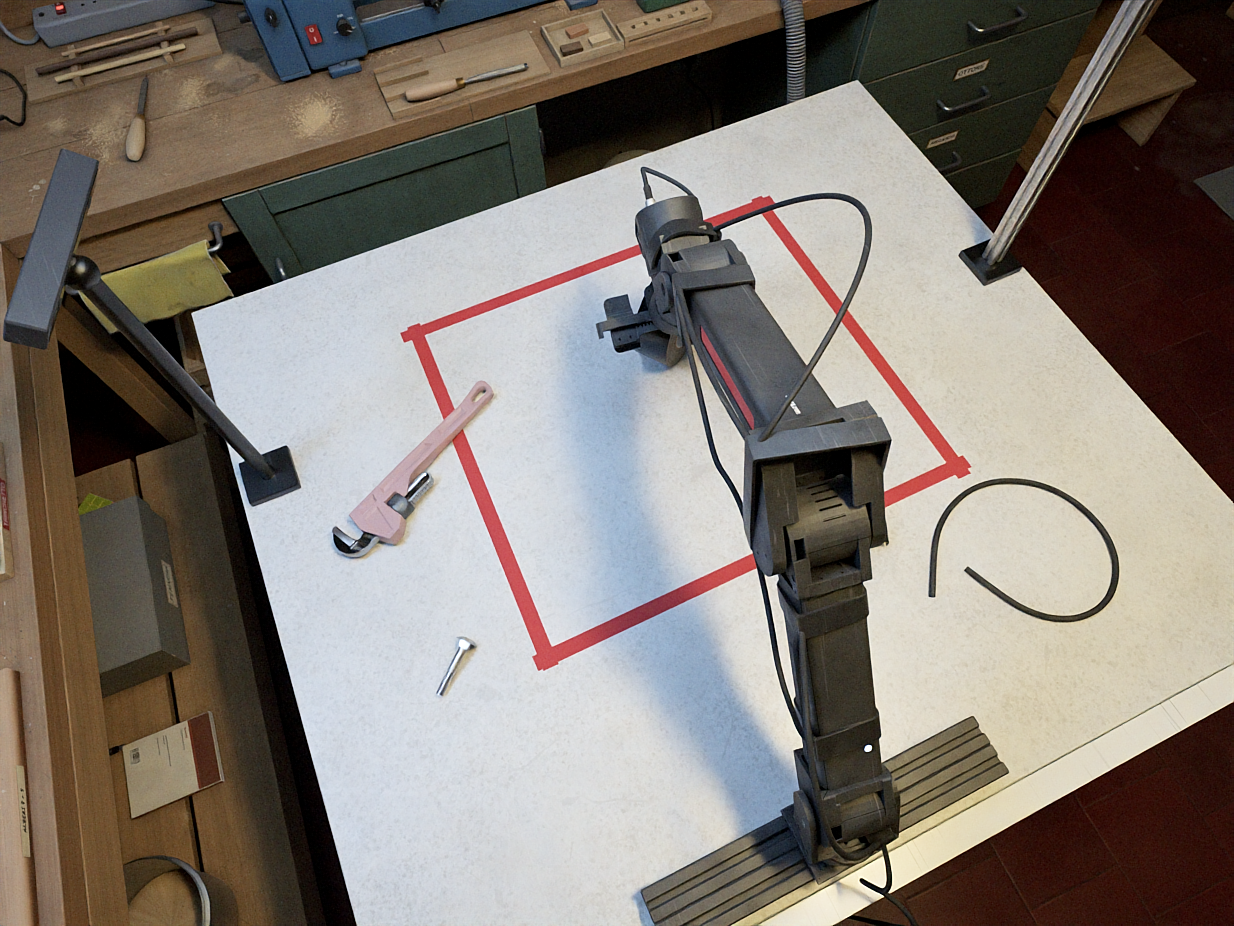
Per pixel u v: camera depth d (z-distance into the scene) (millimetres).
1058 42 1730
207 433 1746
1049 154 941
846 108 1265
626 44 1323
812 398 560
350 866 796
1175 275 2173
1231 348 2065
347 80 1305
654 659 882
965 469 979
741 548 939
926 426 1007
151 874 1260
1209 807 1585
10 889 770
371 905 781
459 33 1355
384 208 1393
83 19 1332
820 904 777
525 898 781
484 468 991
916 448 994
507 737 848
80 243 1234
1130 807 1587
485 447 1005
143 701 1468
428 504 971
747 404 584
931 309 1088
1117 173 2342
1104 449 989
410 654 890
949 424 1008
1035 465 981
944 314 1084
